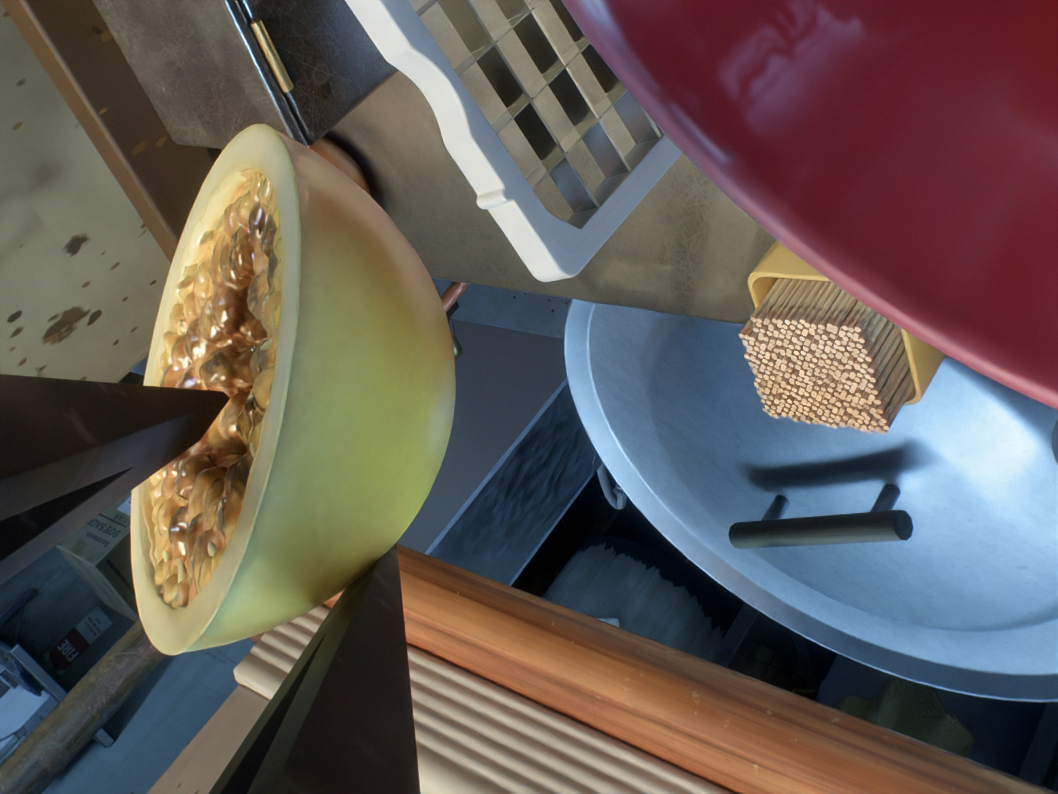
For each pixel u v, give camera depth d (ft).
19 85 1.739
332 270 0.458
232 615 0.472
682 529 3.295
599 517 8.963
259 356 0.484
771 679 8.569
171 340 0.624
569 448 6.070
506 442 5.144
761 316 1.146
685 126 0.666
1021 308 0.658
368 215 0.500
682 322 2.603
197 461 0.570
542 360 5.429
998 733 6.203
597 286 1.641
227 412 0.584
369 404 0.464
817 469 2.579
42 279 1.816
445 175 1.675
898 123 0.700
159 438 0.508
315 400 0.444
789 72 0.692
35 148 1.773
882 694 6.336
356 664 0.452
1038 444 2.200
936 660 3.000
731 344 2.521
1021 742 6.260
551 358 5.437
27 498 0.430
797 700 0.999
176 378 0.613
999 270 0.669
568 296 1.701
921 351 1.153
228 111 1.464
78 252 1.855
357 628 0.473
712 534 3.234
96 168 1.856
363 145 1.747
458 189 1.680
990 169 0.695
